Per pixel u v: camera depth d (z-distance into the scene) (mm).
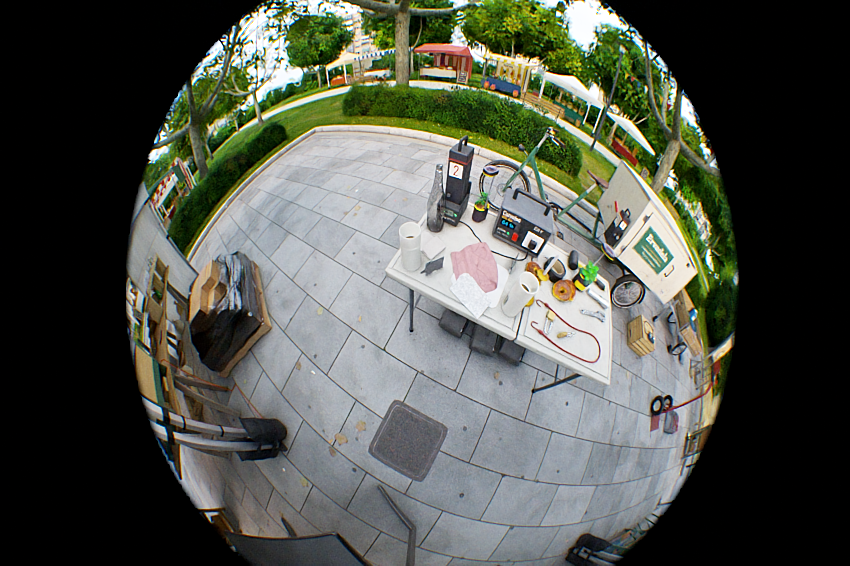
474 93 2709
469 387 1262
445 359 1353
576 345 676
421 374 1294
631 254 1085
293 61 8201
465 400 1218
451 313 1408
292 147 3390
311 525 575
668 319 1494
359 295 1556
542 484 861
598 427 1023
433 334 1438
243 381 1054
